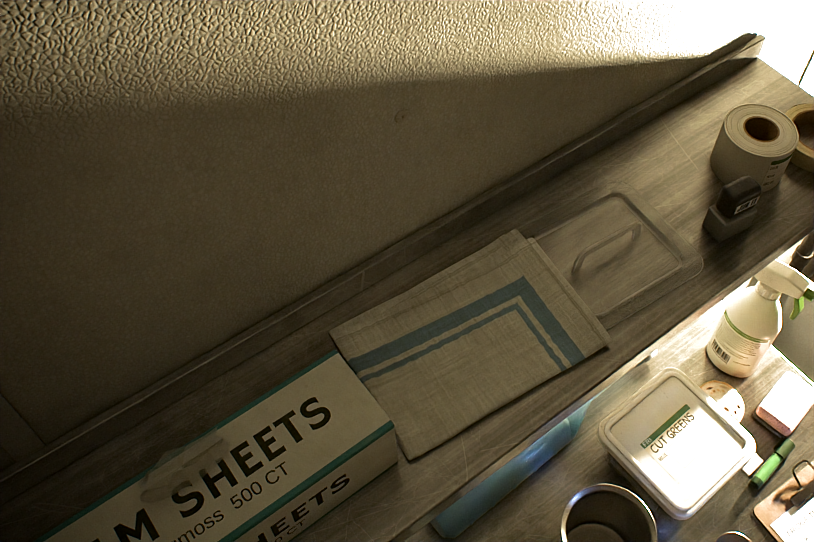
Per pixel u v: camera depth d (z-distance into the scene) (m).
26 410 0.708
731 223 0.954
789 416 1.430
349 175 0.783
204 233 0.707
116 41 0.537
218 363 0.824
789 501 1.368
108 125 0.575
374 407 0.735
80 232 0.620
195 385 0.823
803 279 1.300
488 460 0.798
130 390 0.782
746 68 1.174
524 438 0.814
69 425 0.758
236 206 0.711
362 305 0.900
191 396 0.824
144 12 0.537
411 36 0.714
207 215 0.696
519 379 0.843
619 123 1.045
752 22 1.132
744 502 1.367
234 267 0.762
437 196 0.906
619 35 0.931
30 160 0.554
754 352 1.433
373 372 0.844
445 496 0.775
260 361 0.852
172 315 0.750
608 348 0.881
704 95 1.134
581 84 0.948
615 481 1.378
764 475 1.378
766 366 1.527
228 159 0.669
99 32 0.526
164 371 0.796
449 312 0.894
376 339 0.869
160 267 0.700
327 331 0.878
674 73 1.080
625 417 1.337
